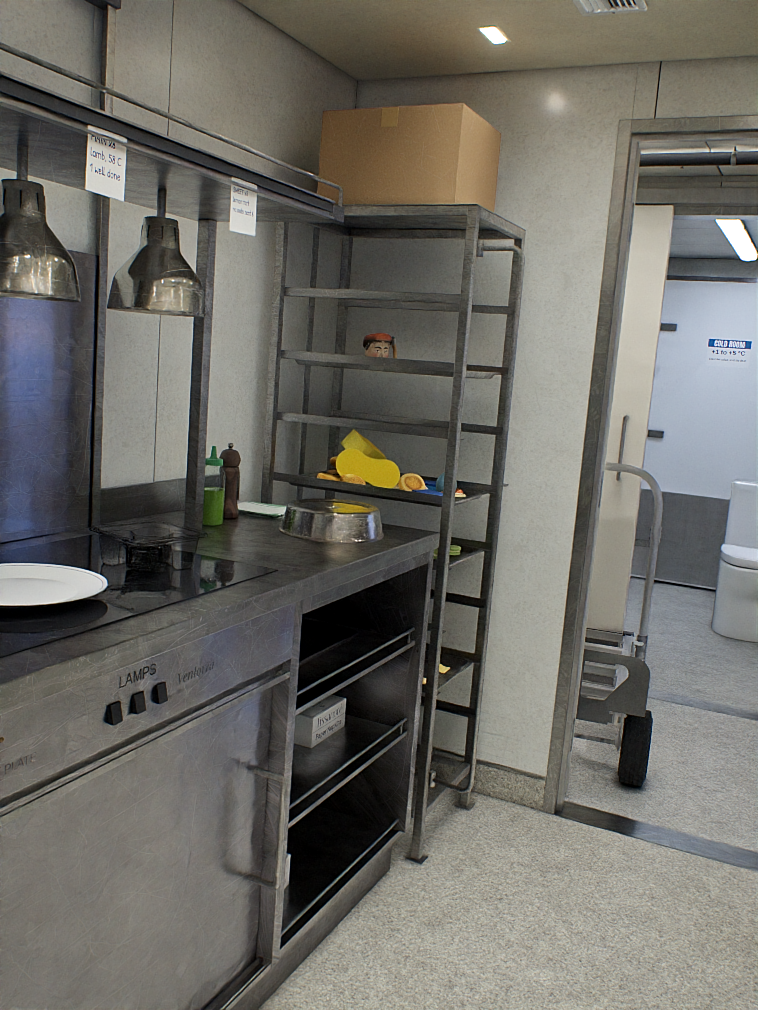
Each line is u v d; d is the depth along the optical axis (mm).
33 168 1534
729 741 3559
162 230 1631
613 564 3953
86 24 1882
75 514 2008
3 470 1815
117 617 1392
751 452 5951
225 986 1770
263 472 2610
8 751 1142
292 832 2394
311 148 2706
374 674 2425
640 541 6303
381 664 2189
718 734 3623
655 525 3737
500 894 2399
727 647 4851
